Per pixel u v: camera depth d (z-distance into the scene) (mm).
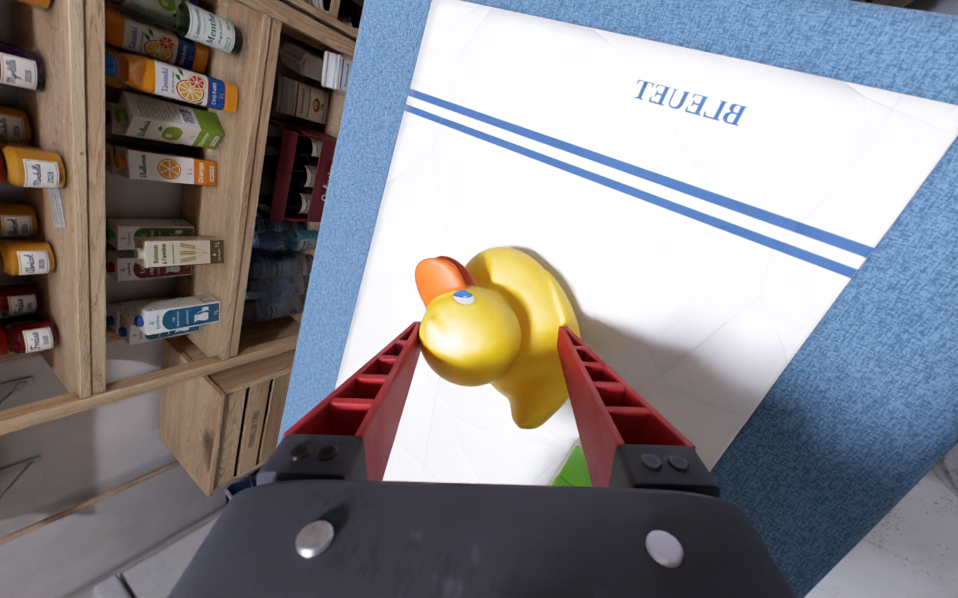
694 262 182
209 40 908
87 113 761
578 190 203
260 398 1385
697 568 60
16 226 892
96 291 904
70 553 1481
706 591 57
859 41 146
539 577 58
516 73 209
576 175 202
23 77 746
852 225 152
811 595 275
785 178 160
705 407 189
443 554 61
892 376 156
